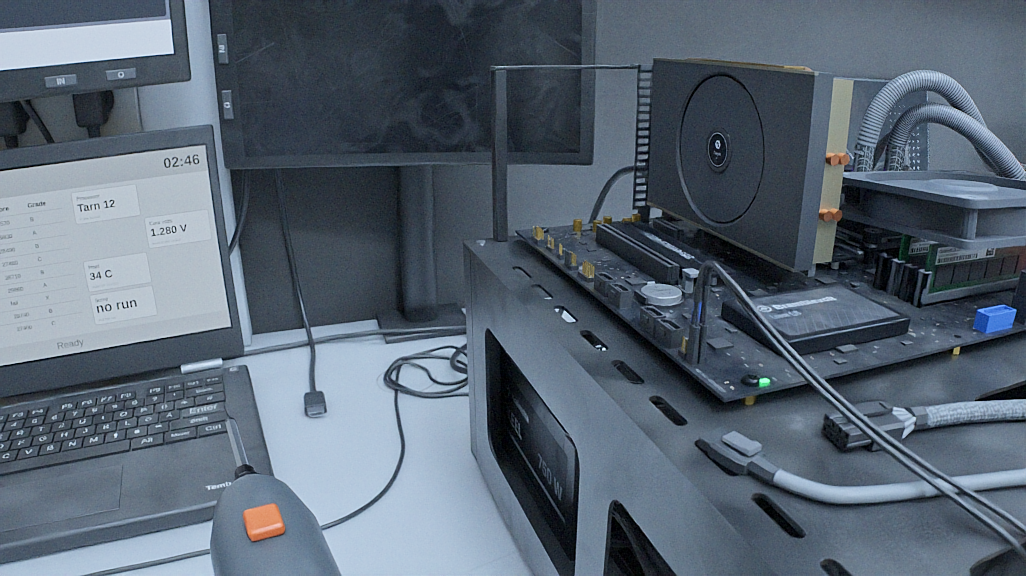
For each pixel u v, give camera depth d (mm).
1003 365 283
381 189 759
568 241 437
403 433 571
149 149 584
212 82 629
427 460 539
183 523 448
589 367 290
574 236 448
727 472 427
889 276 345
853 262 394
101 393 596
